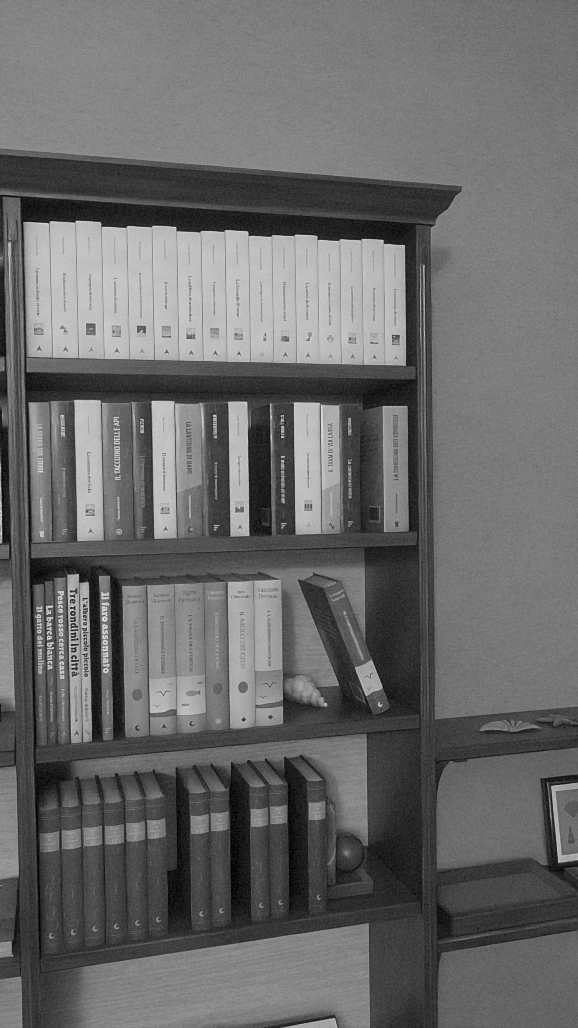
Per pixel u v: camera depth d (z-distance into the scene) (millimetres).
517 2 1680
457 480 1675
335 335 1351
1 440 1294
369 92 1608
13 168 1185
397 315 1376
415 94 1631
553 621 1737
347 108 1597
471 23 1656
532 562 1722
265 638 1335
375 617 1564
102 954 1272
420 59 1632
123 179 1224
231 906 1395
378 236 1428
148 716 1298
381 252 1367
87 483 1261
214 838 1326
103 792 1335
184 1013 1544
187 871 1349
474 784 1702
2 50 1441
